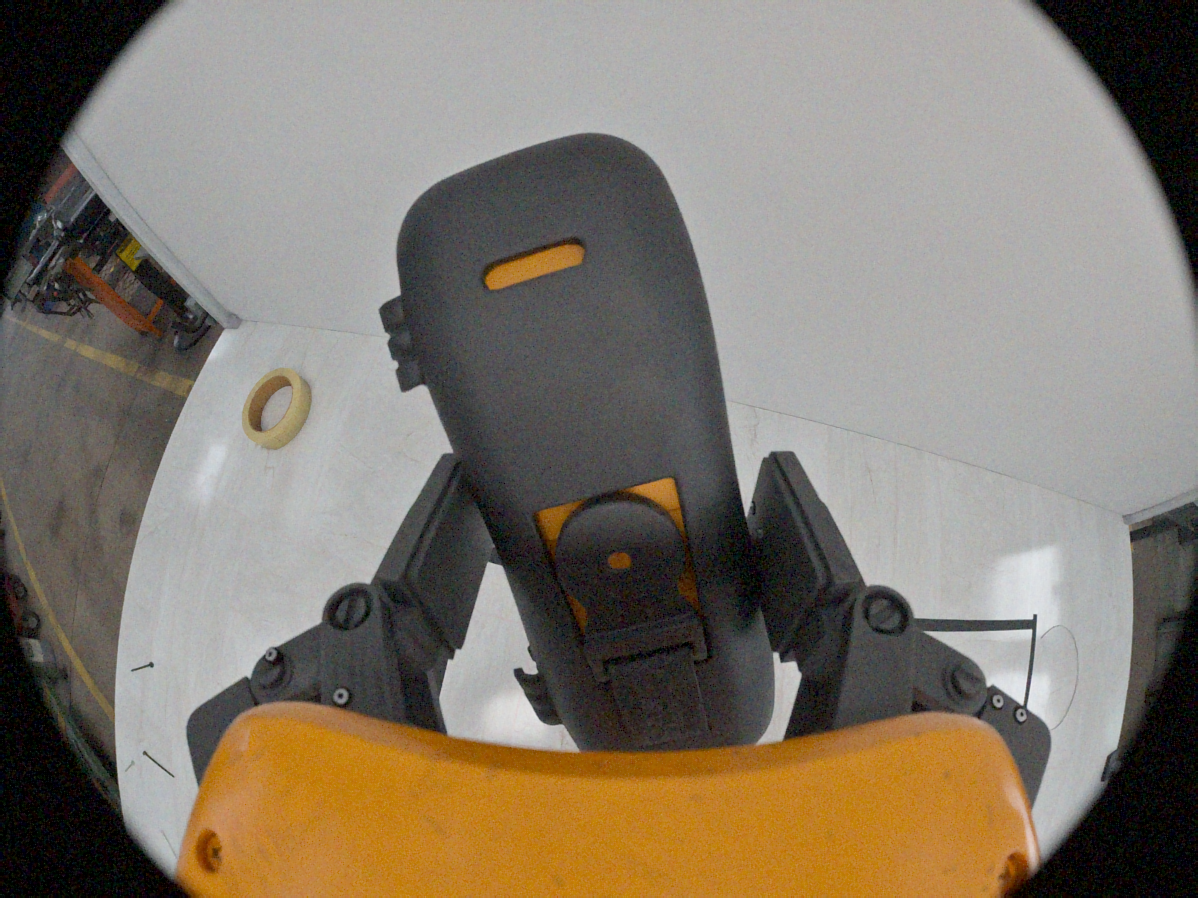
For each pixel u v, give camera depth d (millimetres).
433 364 72
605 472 75
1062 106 59
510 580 87
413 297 69
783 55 117
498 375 70
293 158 202
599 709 83
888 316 247
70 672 623
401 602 64
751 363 352
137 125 124
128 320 1231
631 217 64
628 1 109
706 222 225
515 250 65
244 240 292
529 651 104
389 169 218
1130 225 74
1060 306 158
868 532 370
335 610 58
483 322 68
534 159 63
